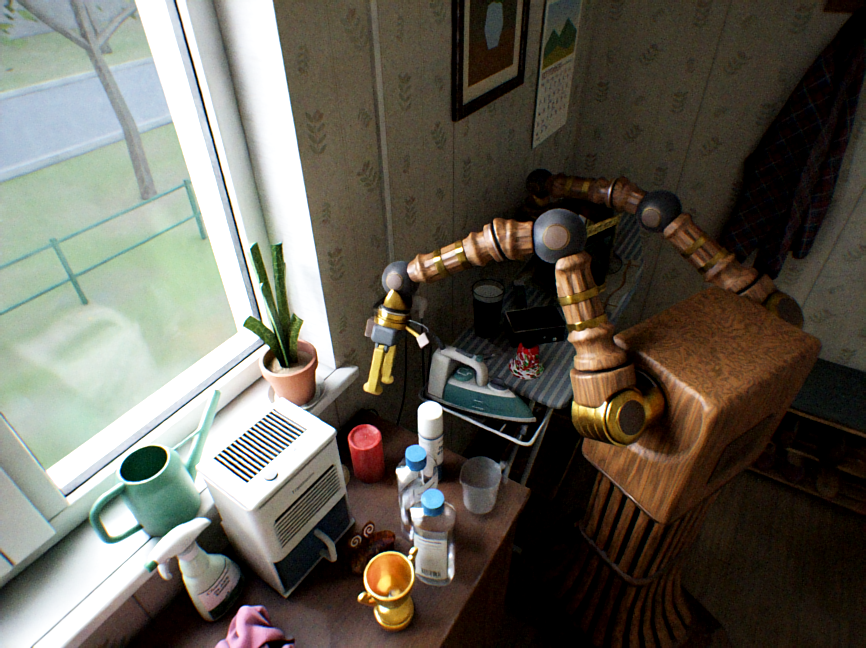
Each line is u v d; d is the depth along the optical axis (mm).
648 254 2201
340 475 969
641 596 1367
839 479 2078
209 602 914
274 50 808
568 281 909
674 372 923
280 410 947
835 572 1854
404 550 1048
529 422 1296
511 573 1748
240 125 931
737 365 934
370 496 1143
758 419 1002
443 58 1165
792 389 1020
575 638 1588
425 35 1085
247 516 823
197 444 948
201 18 809
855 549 1916
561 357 1460
